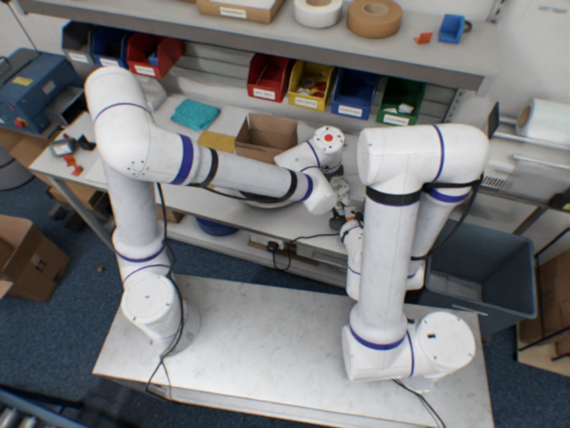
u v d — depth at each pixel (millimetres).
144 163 679
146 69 1553
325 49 1150
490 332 1815
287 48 1189
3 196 2675
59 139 1690
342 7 1248
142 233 1042
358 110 1385
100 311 2175
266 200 982
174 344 1213
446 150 696
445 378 1160
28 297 2166
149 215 1008
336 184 1514
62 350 2047
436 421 1121
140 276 1111
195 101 1841
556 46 1241
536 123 1283
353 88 1521
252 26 1182
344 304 1342
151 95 1917
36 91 1673
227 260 2363
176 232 2230
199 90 1940
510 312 1542
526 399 1887
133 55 1571
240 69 1694
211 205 1510
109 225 2388
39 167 1639
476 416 1131
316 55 1177
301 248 1560
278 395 1171
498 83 1410
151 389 1632
